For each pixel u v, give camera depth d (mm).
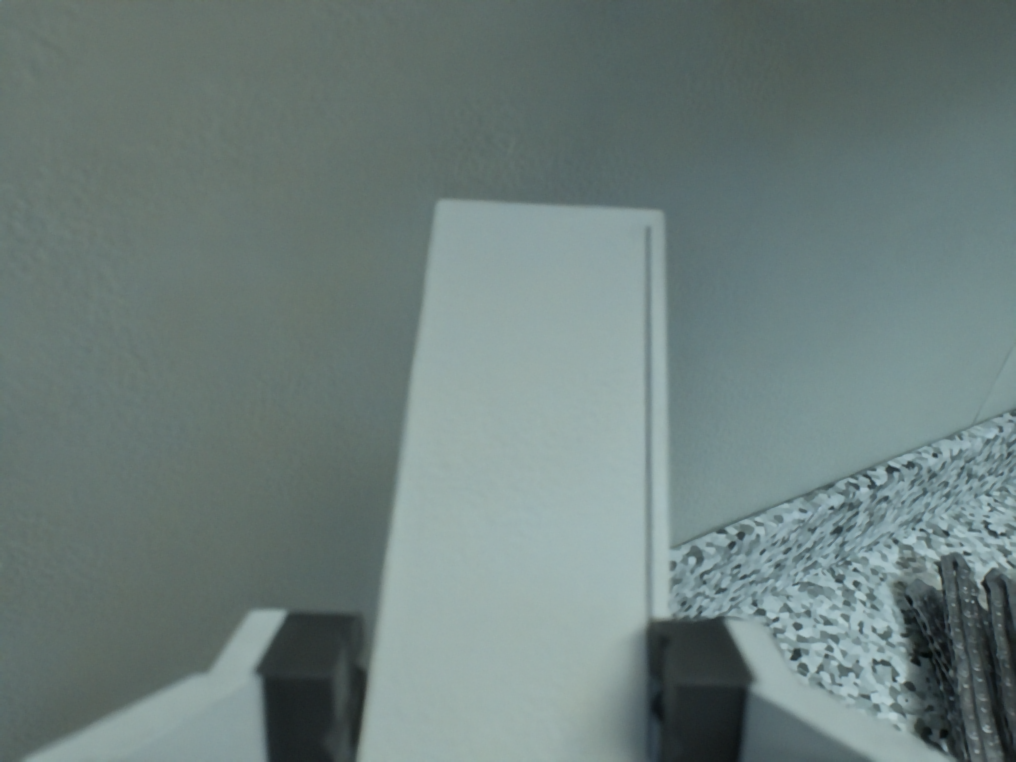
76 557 208
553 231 130
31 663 220
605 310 123
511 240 129
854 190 279
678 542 359
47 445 186
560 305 124
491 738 97
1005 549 444
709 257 262
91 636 225
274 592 251
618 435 114
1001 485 486
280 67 165
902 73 258
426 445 114
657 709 97
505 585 105
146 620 231
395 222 198
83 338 176
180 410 198
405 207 197
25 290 165
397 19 171
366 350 216
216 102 163
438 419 116
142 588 224
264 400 209
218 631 248
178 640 242
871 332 338
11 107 146
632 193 231
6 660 215
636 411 115
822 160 262
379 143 185
